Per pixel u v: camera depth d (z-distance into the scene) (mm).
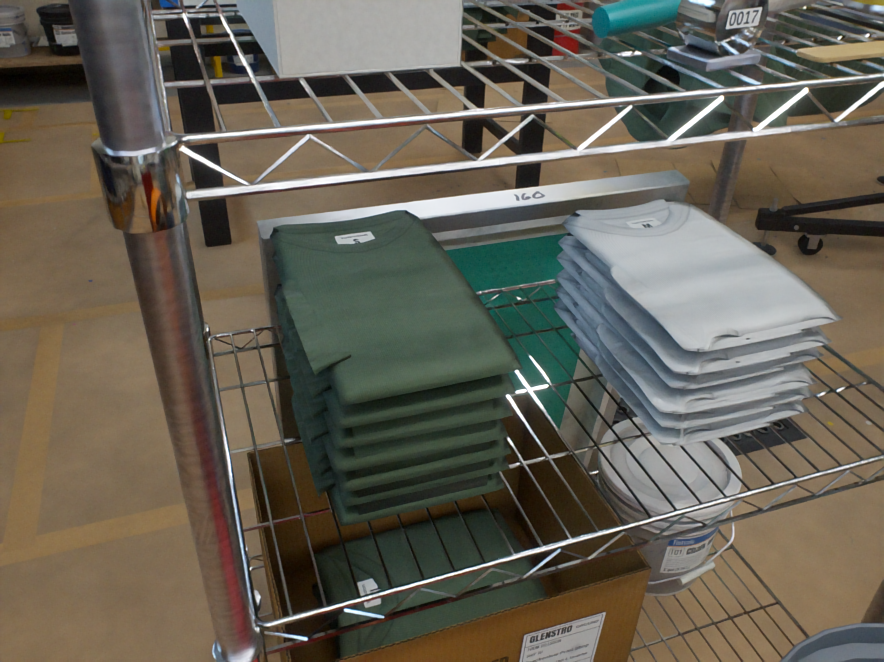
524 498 1193
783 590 1436
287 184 415
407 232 831
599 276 863
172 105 3701
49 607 1365
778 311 767
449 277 751
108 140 354
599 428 1377
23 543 1481
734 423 811
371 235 824
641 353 782
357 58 483
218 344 2051
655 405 757
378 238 817
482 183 3008
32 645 1303
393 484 681
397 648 773
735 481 1056
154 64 494
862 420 1856
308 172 3053
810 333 787
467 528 697
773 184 3062
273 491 1043
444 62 503
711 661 1310
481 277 1090
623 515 1061
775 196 2963
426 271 759
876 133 3618
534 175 2778
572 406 1368
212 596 537
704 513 1011
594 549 984
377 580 992
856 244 2644
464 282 745
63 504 1567
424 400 643
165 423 1781
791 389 791
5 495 1584
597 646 909
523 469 1177
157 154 357
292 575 1139
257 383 873
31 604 1370
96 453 1693
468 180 3029
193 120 2278
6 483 1612
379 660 774
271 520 699
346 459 648
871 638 784
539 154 459
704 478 1072
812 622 1380
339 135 3418
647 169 3164
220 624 553
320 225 841
